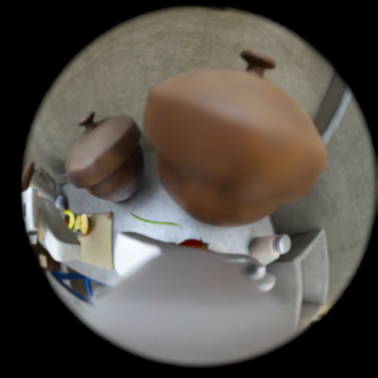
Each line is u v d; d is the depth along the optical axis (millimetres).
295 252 305
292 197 52
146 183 299
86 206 222
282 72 155
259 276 77
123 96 202
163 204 271
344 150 157
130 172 184
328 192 316
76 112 138
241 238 242
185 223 252
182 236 234
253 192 51
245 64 168
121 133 131
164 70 175
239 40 87
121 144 134
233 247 229
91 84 100
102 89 142
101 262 150
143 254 79
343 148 162
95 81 101
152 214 253
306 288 236
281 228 745
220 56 151
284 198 51
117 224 221
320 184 381
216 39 95
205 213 106
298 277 195
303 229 505
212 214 104
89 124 100
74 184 100
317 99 187
